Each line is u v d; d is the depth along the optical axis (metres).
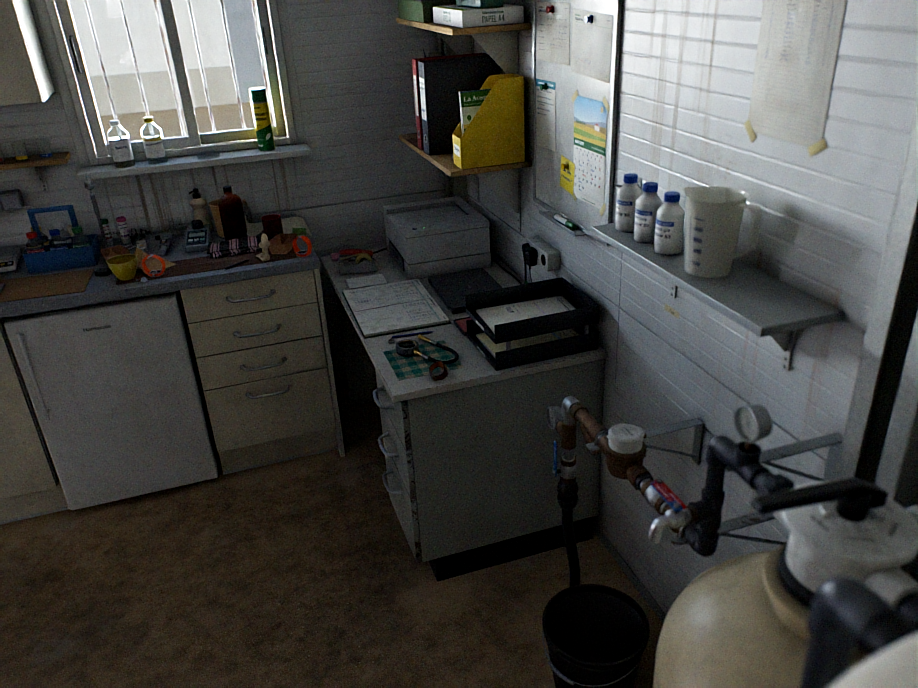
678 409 2.053
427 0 2.667
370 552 2.724
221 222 3.071
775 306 1.462
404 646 2.345
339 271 3.076
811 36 1.383
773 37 1.471
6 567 2.751
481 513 2.514
